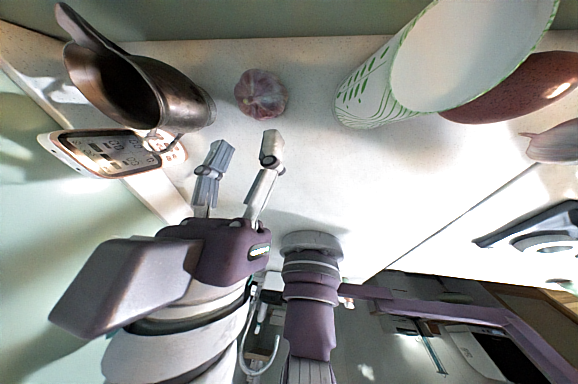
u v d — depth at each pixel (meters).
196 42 0.133
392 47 0.059
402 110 0.071
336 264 0.286
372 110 0.089
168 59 0.144
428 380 1.323
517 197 0.204
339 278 0.262
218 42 0.131
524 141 0.155
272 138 0.089
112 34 0.126
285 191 0.254
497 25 0.052
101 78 0.111
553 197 0.197
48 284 0.158
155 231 0.267
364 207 0.257
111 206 0.201
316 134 0.178
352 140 0.177
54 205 0.155
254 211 0.070
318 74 0.138
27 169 0.137
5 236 0.131
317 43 0.123
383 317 1.604
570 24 0.097
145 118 0.147
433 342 1.562
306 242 0.295
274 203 0.281
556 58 0.084
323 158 0.199
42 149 0.144
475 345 1.338
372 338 1.577
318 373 0.164
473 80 0.062
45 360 0.163
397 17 0.096
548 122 0.141
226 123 0.182
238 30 0.115
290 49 0.128
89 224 0.183
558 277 0.341
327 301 0.223
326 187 0.236
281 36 0.121
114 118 0.119
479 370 1.289
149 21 0.108
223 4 0.091
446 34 0.054
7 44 0.116
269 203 0.283
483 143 0.161
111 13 0.102
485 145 0.162
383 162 0.192
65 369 0.179
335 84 0.141
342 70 0.133
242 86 0.123
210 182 0.094
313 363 0.174
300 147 0.192
